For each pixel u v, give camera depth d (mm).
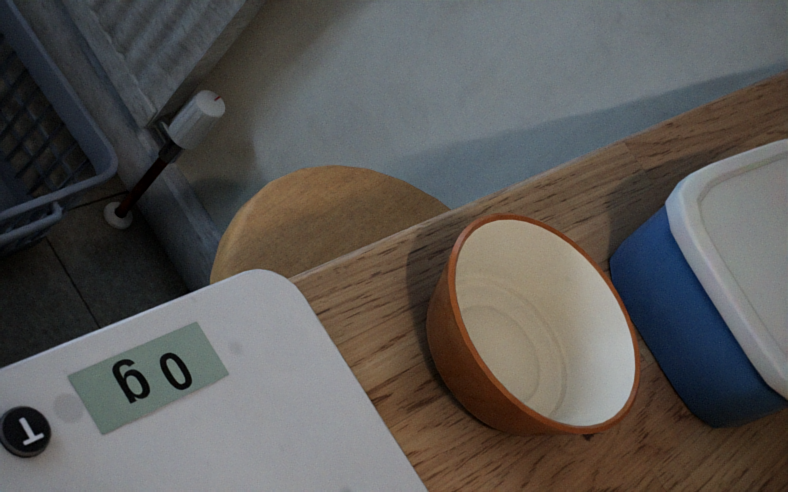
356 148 1406
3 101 1514
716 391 617
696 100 1115
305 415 469
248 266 878
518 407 498
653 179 729
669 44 1117
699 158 773
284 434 459
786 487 651
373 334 536
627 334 566
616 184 704
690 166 762
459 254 535
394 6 1312
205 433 439
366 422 484
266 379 467
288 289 496
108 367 429
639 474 589
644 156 737
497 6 1227
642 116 1156
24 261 1529
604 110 1181
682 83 1120
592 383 564
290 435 460
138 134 1634
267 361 471
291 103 1453
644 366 633
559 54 1196
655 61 1131
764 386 598
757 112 852
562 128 1218
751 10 1057
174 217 1631
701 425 636
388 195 1002
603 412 538
